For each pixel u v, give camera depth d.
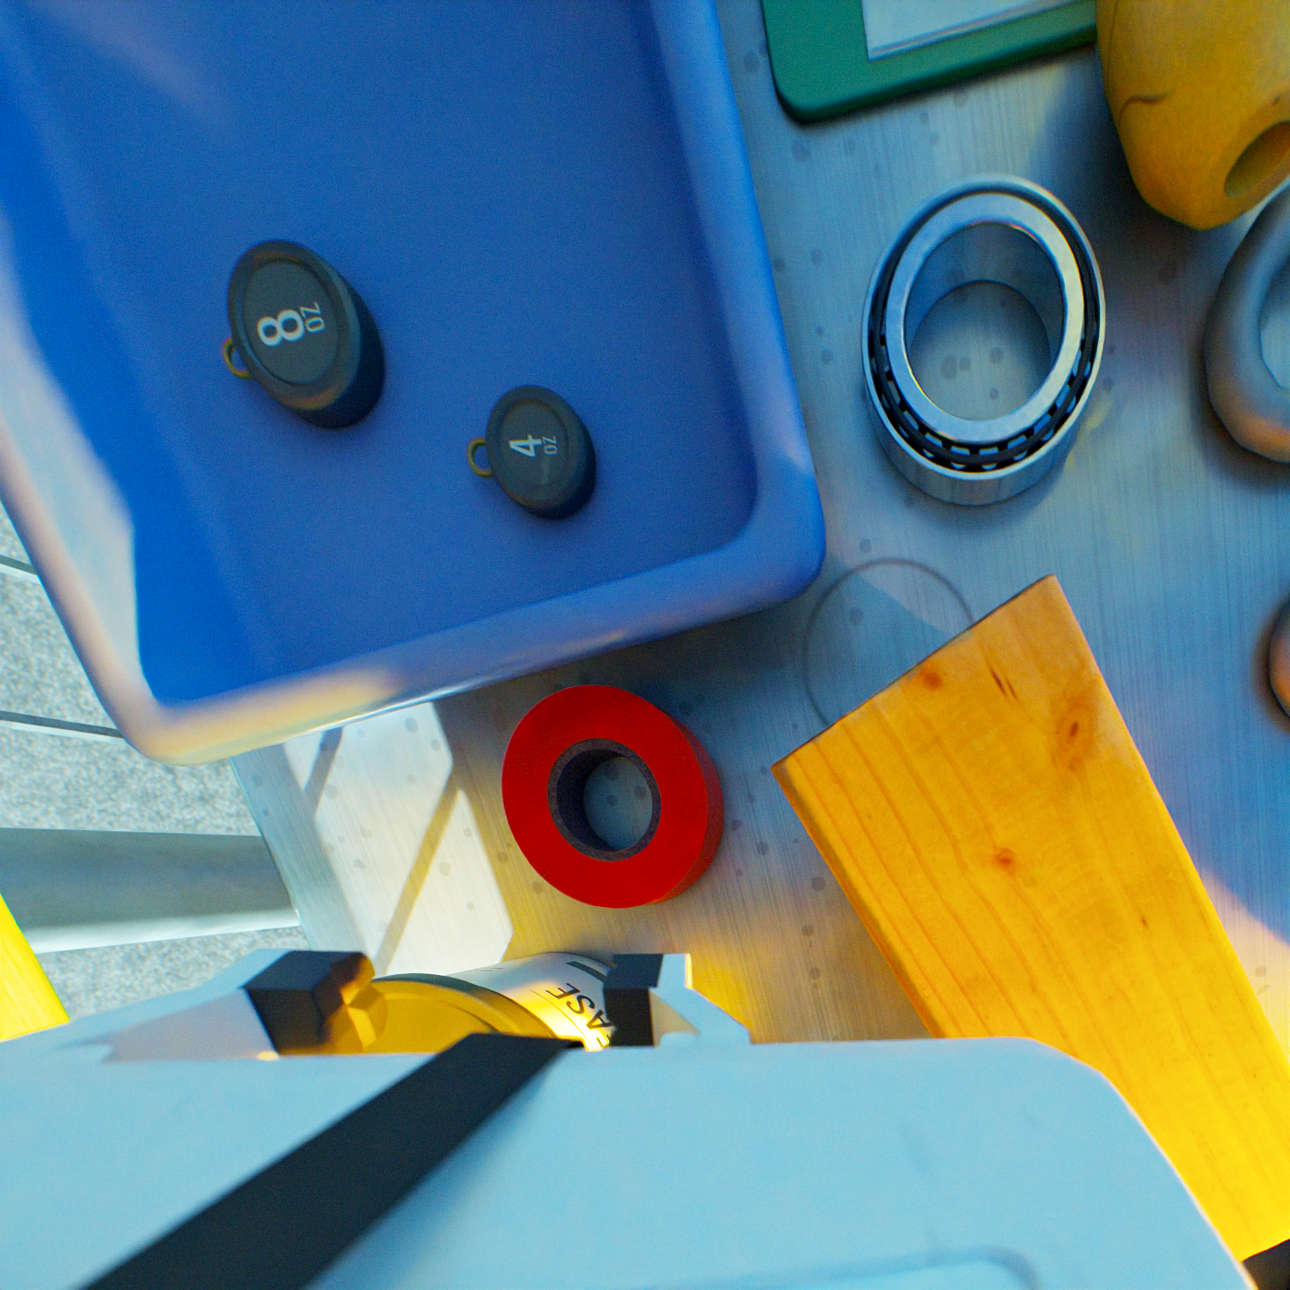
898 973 0.175
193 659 0.219
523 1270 0.051
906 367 0.193
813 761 0.161
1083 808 0.160
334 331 0.202
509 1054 0.072
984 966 0.172
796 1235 0.058
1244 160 0.173
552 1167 0.061
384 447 0.220
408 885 0.265
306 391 0.206
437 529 0.226
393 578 0.231
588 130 0.195
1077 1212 0.065
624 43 0.188
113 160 0.203
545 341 0.210
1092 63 0.188
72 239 0.203
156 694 0.205
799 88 0.190
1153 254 0.199
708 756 0.244
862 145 0.195
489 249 0.204
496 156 0.198
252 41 0.194
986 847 0.163
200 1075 0.065
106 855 0.298
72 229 0.203
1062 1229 0.063
